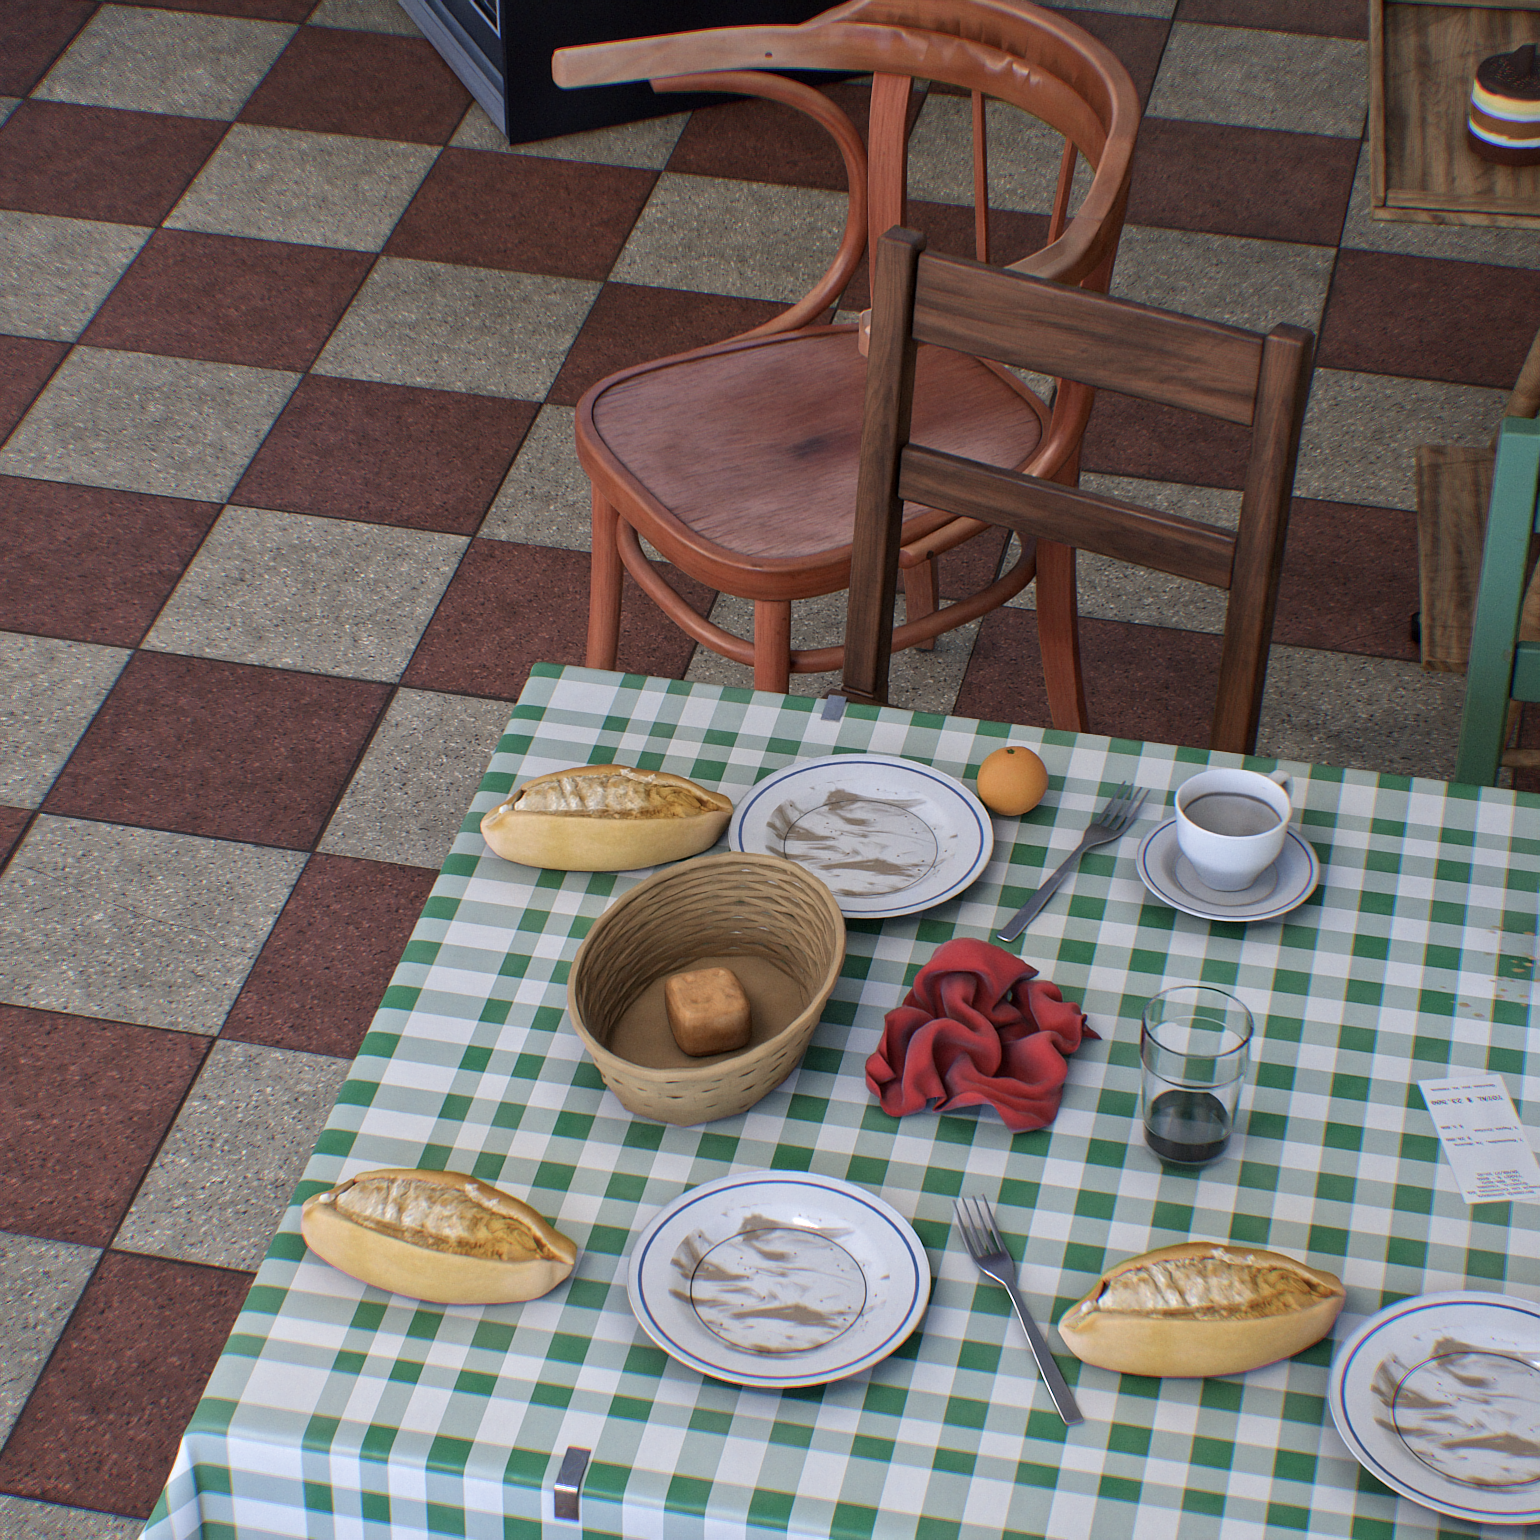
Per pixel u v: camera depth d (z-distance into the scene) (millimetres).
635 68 3827
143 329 4849
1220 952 2716
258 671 4269
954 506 3351
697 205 5107
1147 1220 2501
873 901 2732
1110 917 2746
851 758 2861
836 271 3994
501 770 2879
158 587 4398
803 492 3754
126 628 4334
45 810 4070
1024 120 5301
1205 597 4391
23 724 4189
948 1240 2486
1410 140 3625
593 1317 2429
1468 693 3138
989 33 3805
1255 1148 2556
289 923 3923
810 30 3858
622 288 4934
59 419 4680
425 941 2721
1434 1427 2348
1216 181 5166
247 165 5189
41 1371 3428
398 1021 2653
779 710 2940
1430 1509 2306
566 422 4680
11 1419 3381
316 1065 3752
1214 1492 2316
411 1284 2420
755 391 3900
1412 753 4160
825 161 5206
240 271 4964
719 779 2871
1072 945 2721
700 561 3673
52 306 4892
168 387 4739
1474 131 3593
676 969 2691
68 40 5477
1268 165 5202
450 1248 2420
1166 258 5003
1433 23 3818
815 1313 2422
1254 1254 2418
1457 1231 2494
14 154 5210
